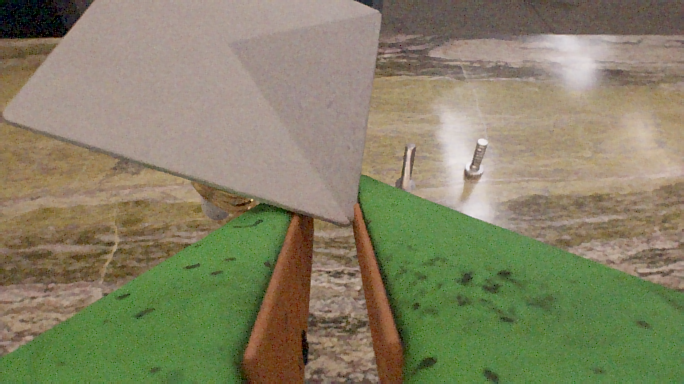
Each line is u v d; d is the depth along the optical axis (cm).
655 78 43.0
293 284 5.0
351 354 22.6
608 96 40.7
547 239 27.9
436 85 42.9
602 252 27.0
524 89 41.9
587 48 48.3
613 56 46.7
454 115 38.9
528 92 41.5
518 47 48.8
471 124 37.8
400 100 41.0
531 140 35.8
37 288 26.1
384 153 35.0
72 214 30.8
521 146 35.3
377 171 33.4
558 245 27.5
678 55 46.6
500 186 31.8
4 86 45.4
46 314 24.7
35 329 24.0
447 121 38.2
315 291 25.5
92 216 30.6
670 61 45.6
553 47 48.7
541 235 28.2
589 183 31.8
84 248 28.4
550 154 34.4
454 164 33.8
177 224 29.8
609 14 268.8
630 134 36.1
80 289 26.0
